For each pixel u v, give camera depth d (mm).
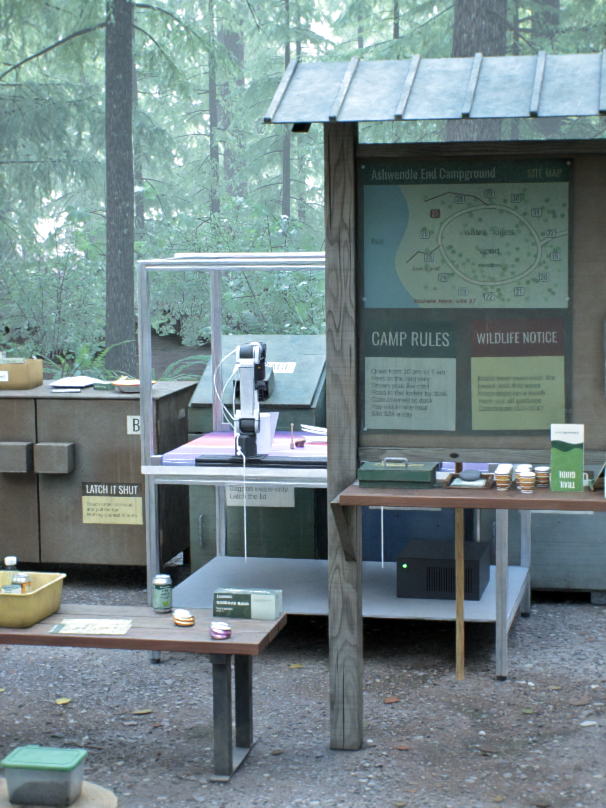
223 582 7171
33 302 20867
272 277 20732
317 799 5147
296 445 7113
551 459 5187
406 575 6825
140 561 7988
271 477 6548
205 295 23415
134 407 7906
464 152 5321
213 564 7545
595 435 5358
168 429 8069
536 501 5056
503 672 6432
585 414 5356
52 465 7921
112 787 5278
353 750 5612
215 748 5341
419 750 5611
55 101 18095
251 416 6578
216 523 7714
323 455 6859
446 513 7701
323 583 7128
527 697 6209
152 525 6680
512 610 6641
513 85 5085
